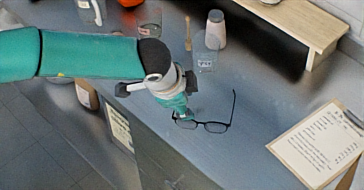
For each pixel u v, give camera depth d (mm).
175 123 1214
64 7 1513
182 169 1217
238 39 1389
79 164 2169
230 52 1358
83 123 2110
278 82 1283
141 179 1510
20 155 2208
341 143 1148
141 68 801
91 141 2049
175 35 1409
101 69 767
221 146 1166
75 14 1489
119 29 1388
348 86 1265
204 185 1172
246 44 1376
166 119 1223
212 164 1136
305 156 1131
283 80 1287
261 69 1314
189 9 1478
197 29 1421
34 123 2323
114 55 770
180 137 1187
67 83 2259
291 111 1222
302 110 1222
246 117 1216
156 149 1269
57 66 730
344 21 1300
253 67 1320
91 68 758
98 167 1968
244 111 1228
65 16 1485
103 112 2144
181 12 1471
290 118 1208
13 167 2168
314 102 1237
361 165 1111
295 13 1302
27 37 705
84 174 2136
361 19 1248
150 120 1223
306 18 1289
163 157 1265
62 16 1486
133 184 1913
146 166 1404
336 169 1104
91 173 2138
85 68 754
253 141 1171
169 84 868
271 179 1103
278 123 1201
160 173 1351
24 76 718
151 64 807
